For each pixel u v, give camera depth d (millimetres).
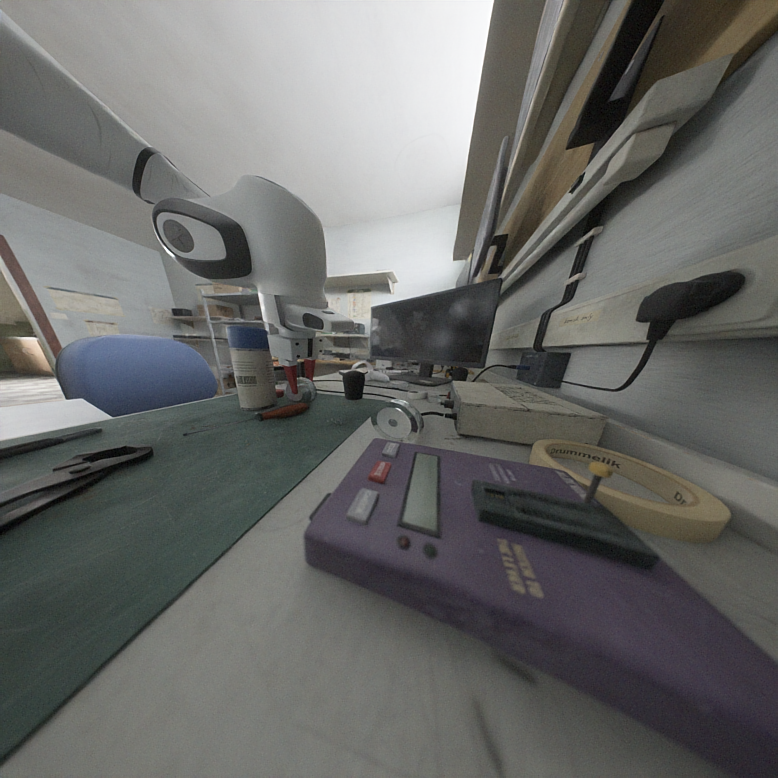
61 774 58
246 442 216
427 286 1874
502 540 87
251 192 180
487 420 231
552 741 61
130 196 1762
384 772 56
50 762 59
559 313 348
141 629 78
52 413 411
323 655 72
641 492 161
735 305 137
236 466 173
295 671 69
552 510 95
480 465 144
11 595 89
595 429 202
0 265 1919
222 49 911
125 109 1148
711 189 199
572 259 387
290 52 902
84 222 2196
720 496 137
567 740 62
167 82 1025
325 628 78
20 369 3725
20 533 114
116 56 967
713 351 175
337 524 92
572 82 527
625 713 61
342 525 92
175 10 839
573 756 60
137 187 244
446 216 1695
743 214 175
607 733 63
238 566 98
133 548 105
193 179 1538
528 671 71
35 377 3383
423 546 83
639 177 276
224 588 90
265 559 101
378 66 923
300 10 810
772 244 129
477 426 237
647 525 124
